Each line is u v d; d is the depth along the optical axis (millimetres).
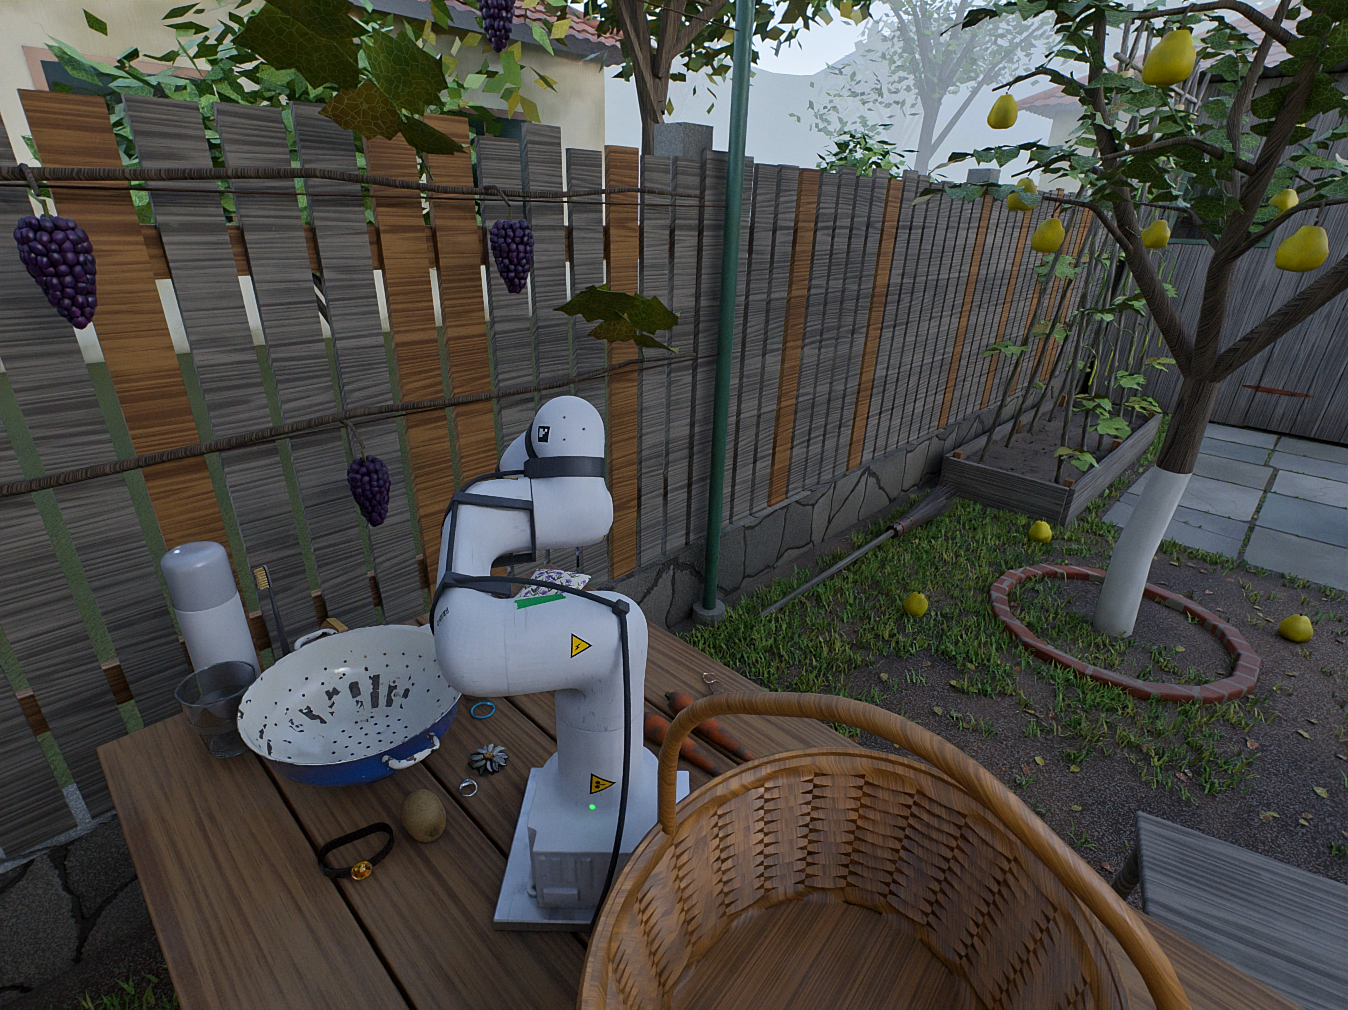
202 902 617
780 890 623
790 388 2420
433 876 647
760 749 810
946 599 2566
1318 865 1542
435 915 612
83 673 1138
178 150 1017
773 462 2505
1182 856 1139
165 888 629
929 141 13285
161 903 615
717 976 563
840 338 2560
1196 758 1815
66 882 1218
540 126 1422
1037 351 4367
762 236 2049
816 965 573
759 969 569
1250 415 4713
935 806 584
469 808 721
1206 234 2158
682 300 1888
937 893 588
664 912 537
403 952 581
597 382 1757
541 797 626
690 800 552
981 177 3179
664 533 2174
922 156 13397
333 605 1423
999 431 3944
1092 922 465
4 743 1090
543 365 1618
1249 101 4298
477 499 665
